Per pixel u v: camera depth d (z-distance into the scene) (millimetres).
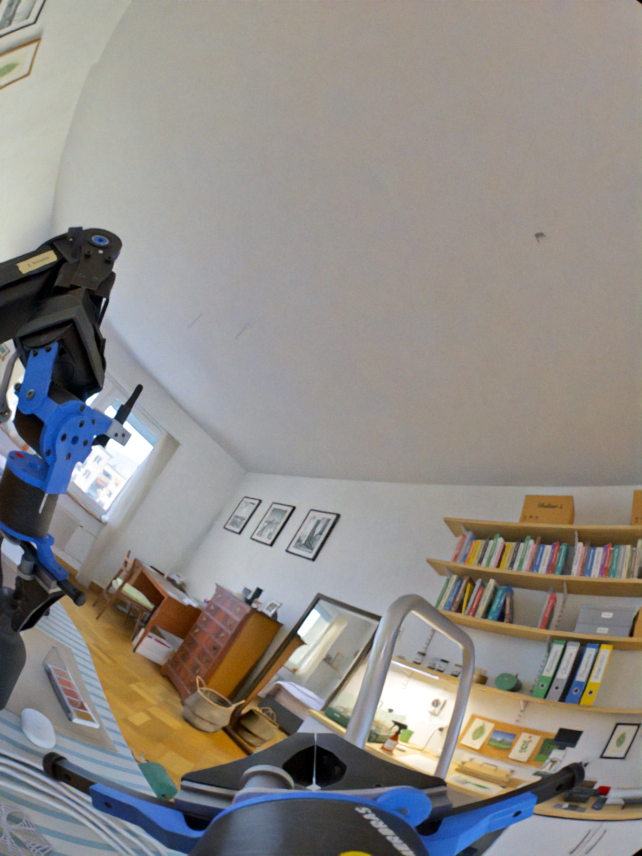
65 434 216
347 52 801
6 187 1502
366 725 263
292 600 3019
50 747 165
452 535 2515
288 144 1303
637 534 1339
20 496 201
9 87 583
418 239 1440
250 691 2311
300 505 3989
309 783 100
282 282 2084
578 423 1678
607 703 917
